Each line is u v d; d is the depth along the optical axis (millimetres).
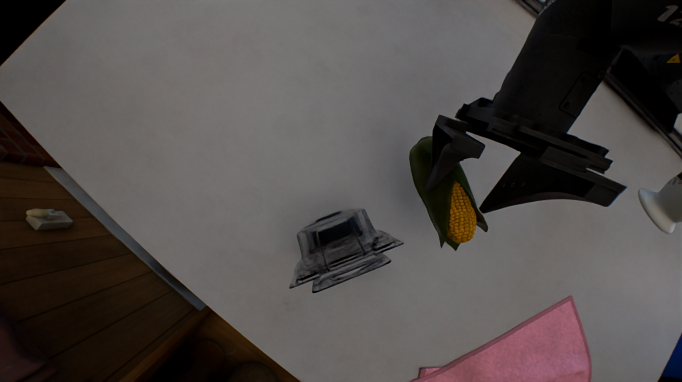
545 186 165
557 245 377
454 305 357
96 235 936
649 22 86
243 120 372
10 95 355
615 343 363
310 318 343
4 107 1082
